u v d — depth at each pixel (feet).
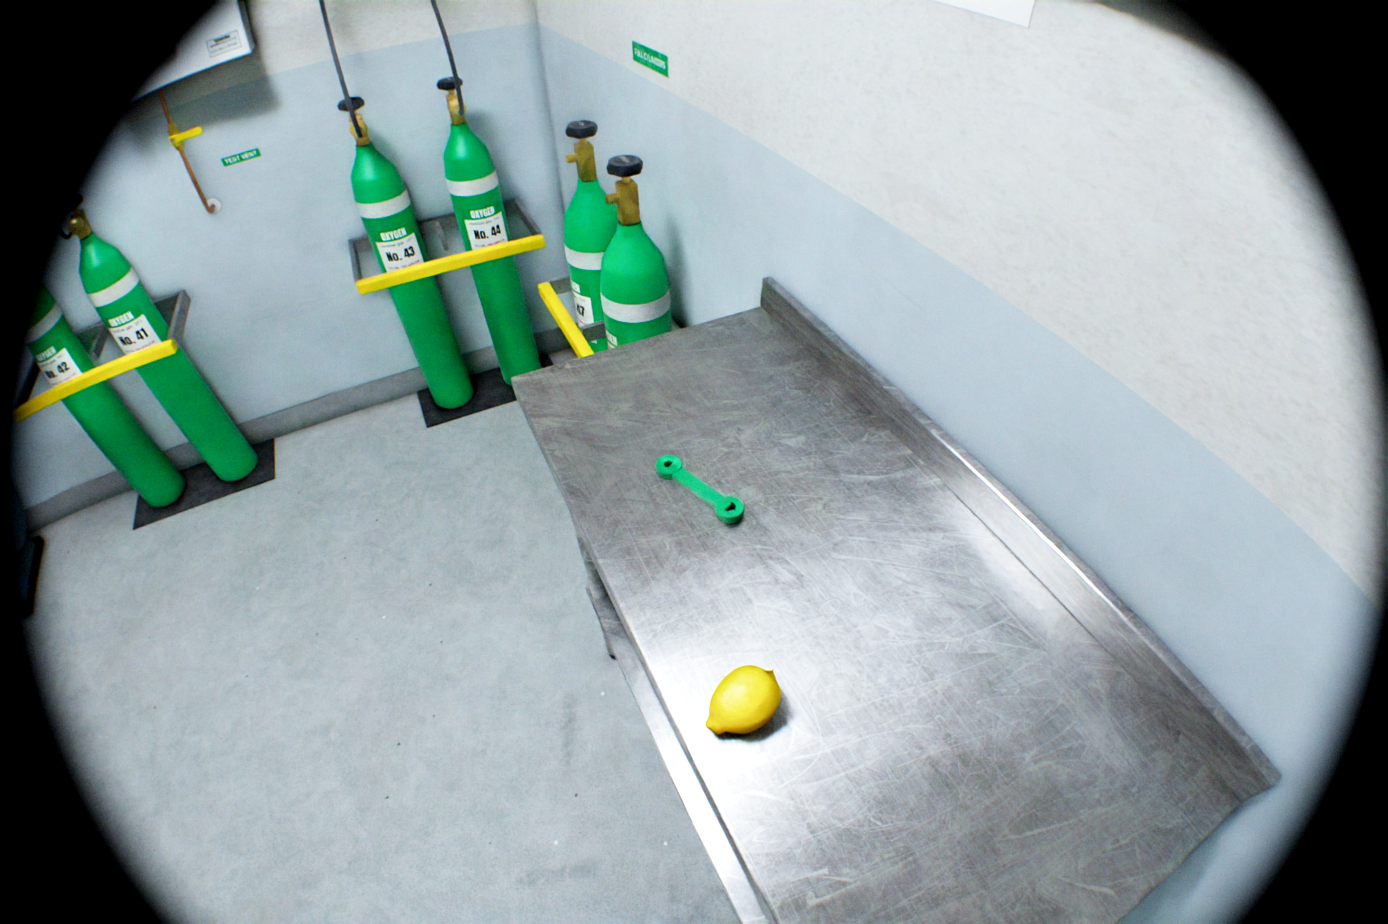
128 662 4.624
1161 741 1.638
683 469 2.307
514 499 5.878
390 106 4.835
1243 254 1.150
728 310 3.591
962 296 1.961
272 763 4.162
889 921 1.372
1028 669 1.806
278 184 4.822
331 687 4.582
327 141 4.785
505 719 4.456
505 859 3.818
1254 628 1.397
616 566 2.058
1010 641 1.870
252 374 5.859
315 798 4.017
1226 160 1.100
